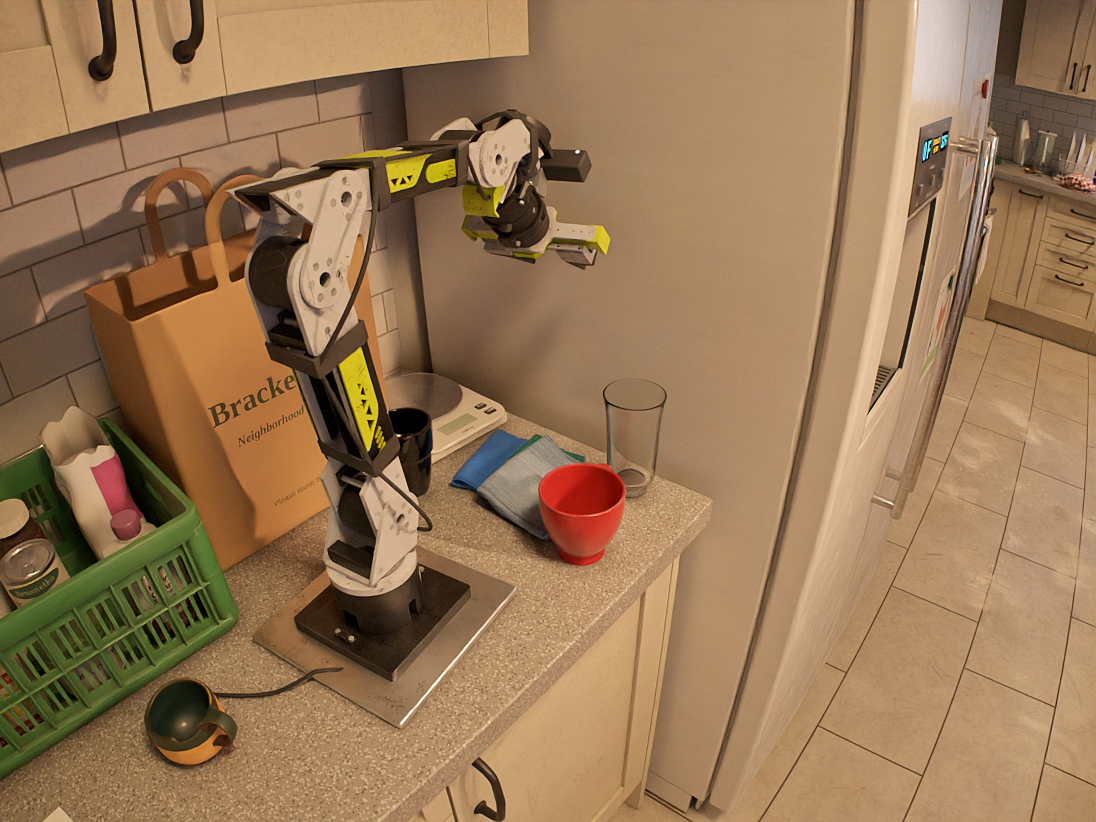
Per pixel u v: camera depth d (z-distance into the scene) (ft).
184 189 2.717
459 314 3.736
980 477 7.800
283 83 1.847
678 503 2.962
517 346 3.543
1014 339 11.279
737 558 3.177
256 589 2.546
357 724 2.039
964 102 2.837
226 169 2.838
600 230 2.513
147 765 1.844
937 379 3.233
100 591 1.867
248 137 2.866
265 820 1.728
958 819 4.181
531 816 3.058
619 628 3.045
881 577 6.487
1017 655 5.430
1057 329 11.107
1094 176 9.950
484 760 2.402
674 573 3.293
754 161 2.309
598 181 2.782
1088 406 9.190
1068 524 6.905
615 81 2.515
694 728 3.983
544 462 3.095
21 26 1.253
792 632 3.148
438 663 2.216
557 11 2.522
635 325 2.990
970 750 4.678
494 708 2.099
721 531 3.172
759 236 2.429
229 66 1.695
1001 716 4.901
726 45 2.169
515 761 2.680
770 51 2.081
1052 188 9.889
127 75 1.482
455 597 2.410
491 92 2.924
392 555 2.187
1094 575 6.153
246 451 2.552
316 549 2.748
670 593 3.350
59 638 1.904
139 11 1.435
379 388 1.943
